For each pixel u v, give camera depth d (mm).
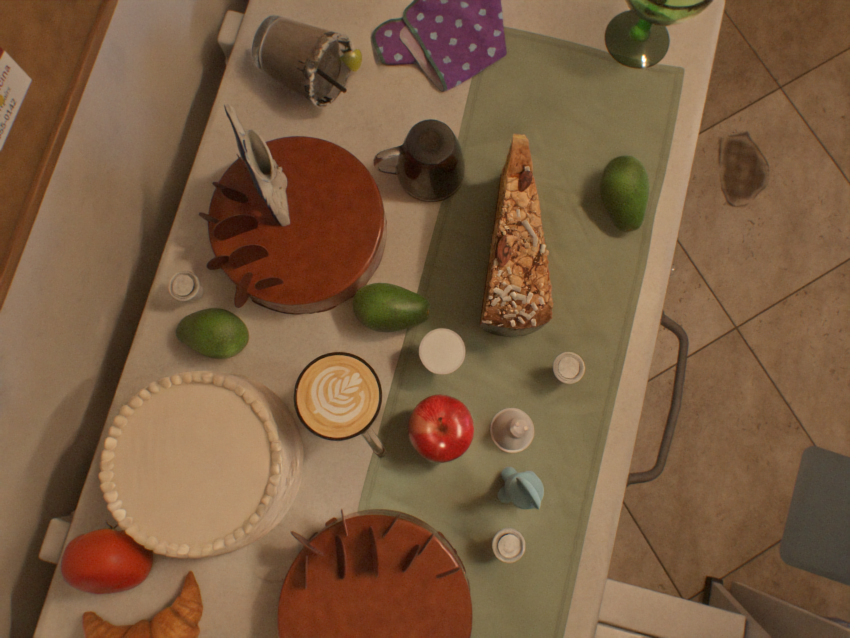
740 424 1656
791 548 1602
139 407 742
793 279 1719
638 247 852
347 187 813
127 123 831
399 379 823
